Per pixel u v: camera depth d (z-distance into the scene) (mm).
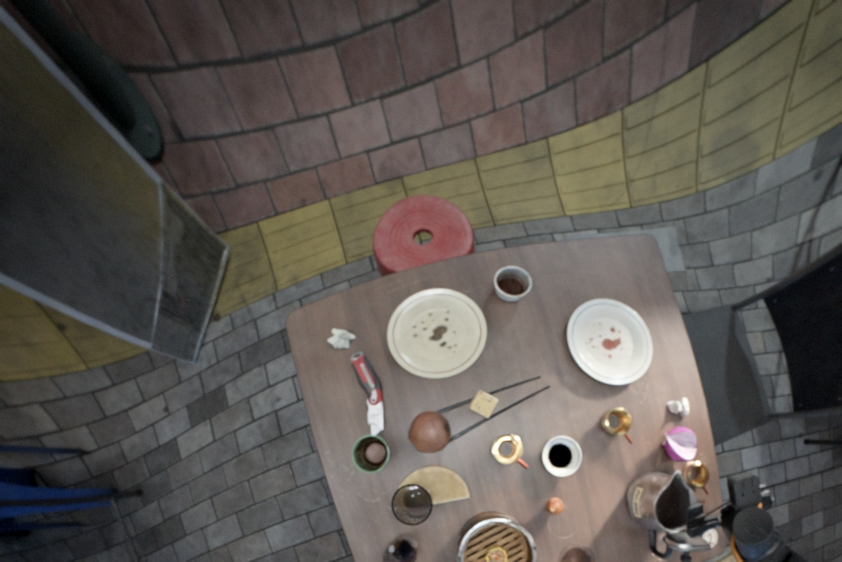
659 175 1176
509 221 1203
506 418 728
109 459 1315
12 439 1271
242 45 1024
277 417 1365
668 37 1090
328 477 732
